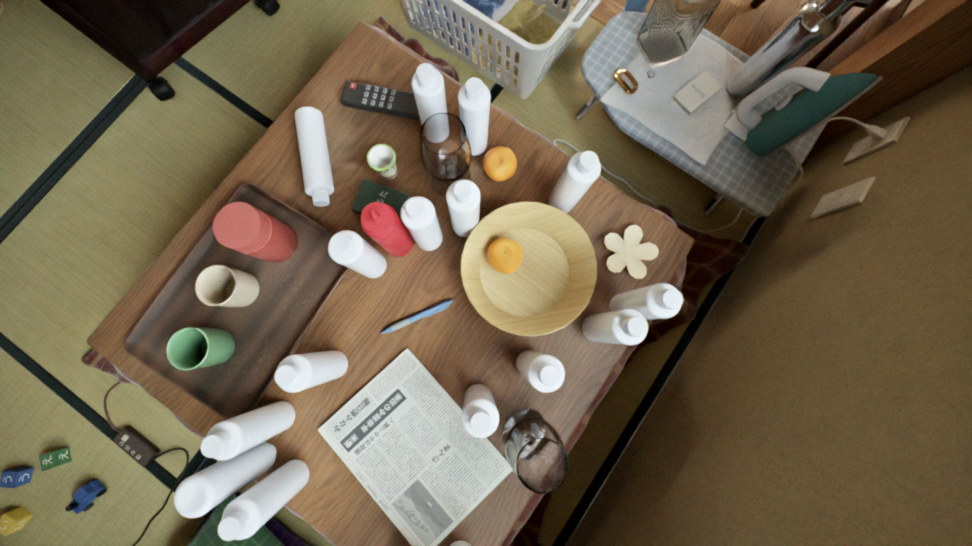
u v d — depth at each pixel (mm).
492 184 731
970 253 548
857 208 815
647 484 859
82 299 1085
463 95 585
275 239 629
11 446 1024
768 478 608
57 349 1063
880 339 587
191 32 1110
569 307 659
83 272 1097
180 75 1193
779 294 865
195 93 1183
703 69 975
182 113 1173
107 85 1187
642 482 879
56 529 993
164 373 658
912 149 780
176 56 1127
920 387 498
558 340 686
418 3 1068
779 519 553
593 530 930
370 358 680
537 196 727
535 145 743
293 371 499
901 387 519
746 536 581
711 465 729
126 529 994
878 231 724
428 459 648
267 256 647
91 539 990
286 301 690
